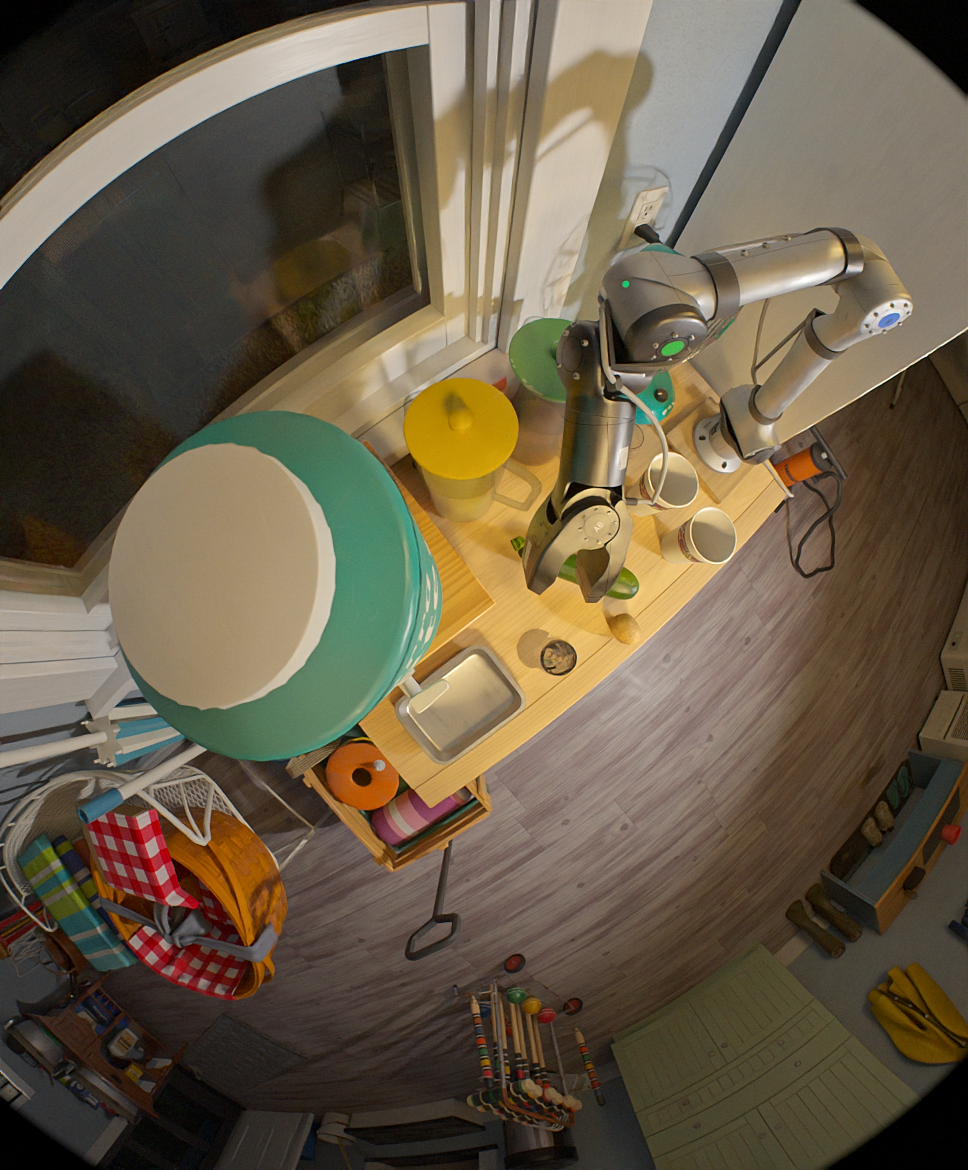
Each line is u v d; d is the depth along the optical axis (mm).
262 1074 1038
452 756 558
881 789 1244
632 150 259
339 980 1184
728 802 1272
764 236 337
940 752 1065
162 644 154
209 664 153
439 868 1258
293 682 176
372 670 183
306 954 1201
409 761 576
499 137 206
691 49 113
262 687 152
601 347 264
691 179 340
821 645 1333
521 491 617
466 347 513
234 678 152
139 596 156
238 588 156
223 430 195
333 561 175
